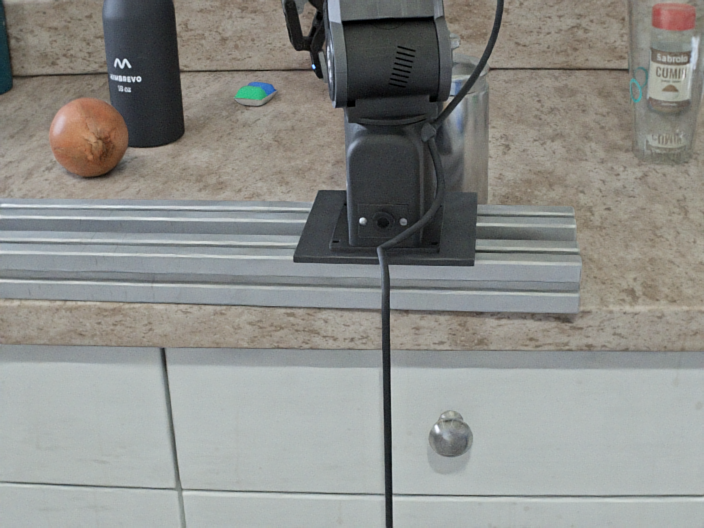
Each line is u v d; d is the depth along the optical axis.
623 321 0.855
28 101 1.373
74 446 0.972
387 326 0.792
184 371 0.932
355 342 0.879
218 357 0.924
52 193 1.095
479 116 0.976
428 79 0.815
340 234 0.859
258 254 0.856
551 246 0.853
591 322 0.858
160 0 1.153
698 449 0.927
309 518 0.984
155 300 0.878
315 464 0.960
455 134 0.971
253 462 0.964
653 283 0.884
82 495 0.993
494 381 0.914
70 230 0.938
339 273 0.851
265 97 1.339
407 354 0.910
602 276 0.898
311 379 0.926
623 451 0.933
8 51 1.408
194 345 0.891
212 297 0.871
